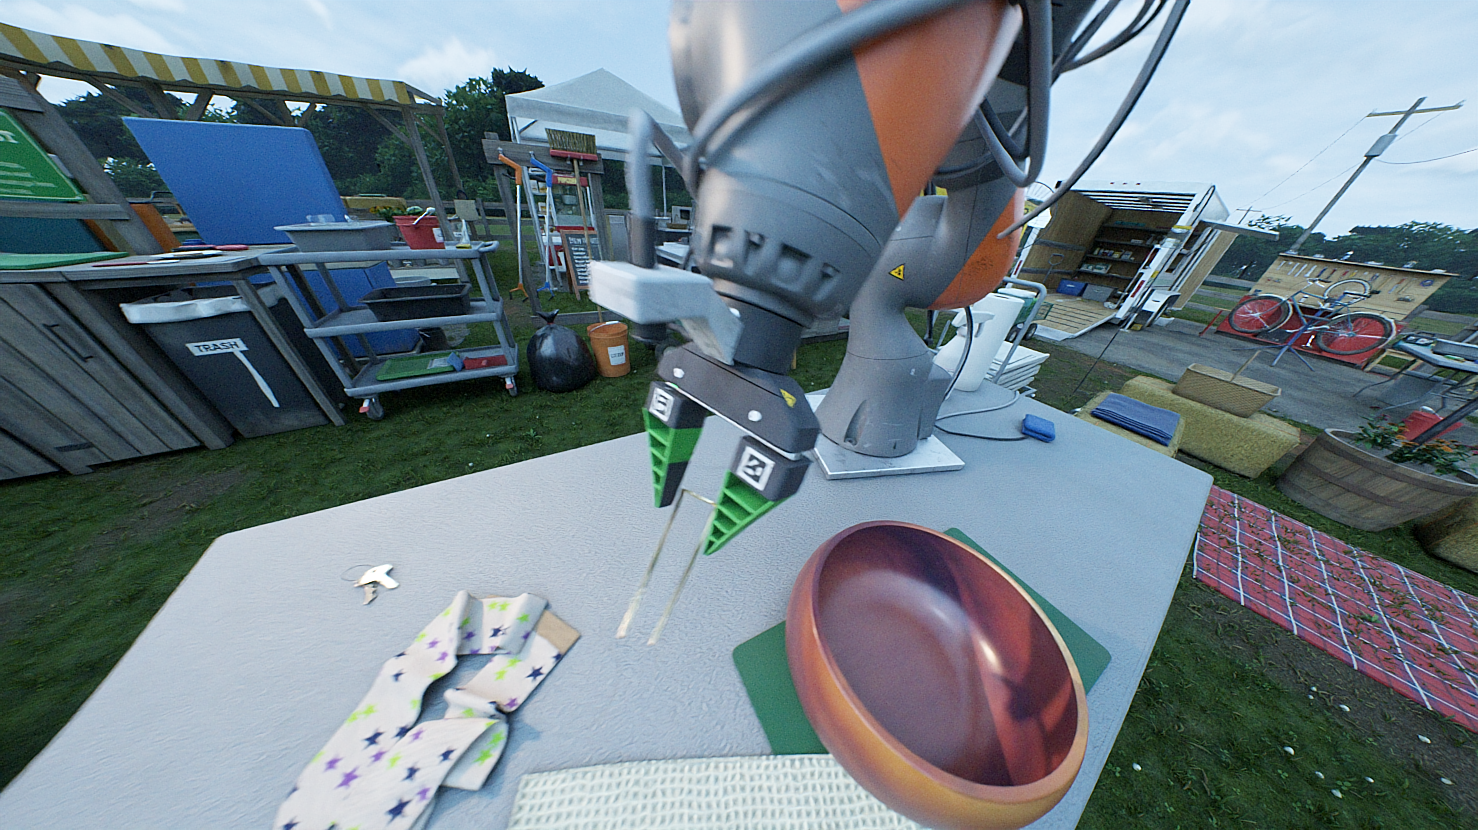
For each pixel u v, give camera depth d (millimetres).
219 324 1339
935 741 281
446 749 250
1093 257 8201
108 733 229
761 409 167
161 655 280
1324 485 1689
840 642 351
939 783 186
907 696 313
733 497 187
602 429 1927
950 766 263
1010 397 983
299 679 285
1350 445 1606
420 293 1911
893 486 599
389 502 476
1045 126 142
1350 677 971
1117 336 5350
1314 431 2723
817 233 129
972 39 105
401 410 1930
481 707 269
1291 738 832
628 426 1974
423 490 502
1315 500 1724
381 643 321
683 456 236
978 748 272
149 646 284
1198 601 1213
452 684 300
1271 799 724
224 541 390
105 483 1242
